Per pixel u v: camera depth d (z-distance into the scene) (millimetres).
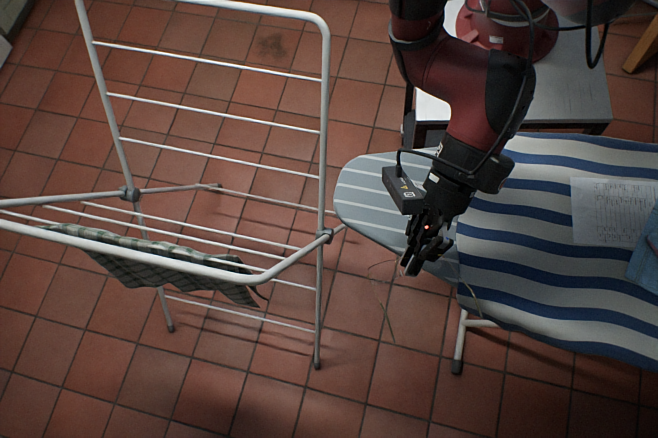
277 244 1134
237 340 1768
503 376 1657
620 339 833
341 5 2264
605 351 832
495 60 689
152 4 2359
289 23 2252
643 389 1605
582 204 921
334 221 1897
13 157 2121
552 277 879
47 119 2176
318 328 1555
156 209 1978
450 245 753
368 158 993
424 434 1613
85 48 2299
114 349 1794
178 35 2280
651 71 2012
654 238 866
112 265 1099
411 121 1772
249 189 1978
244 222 1927
